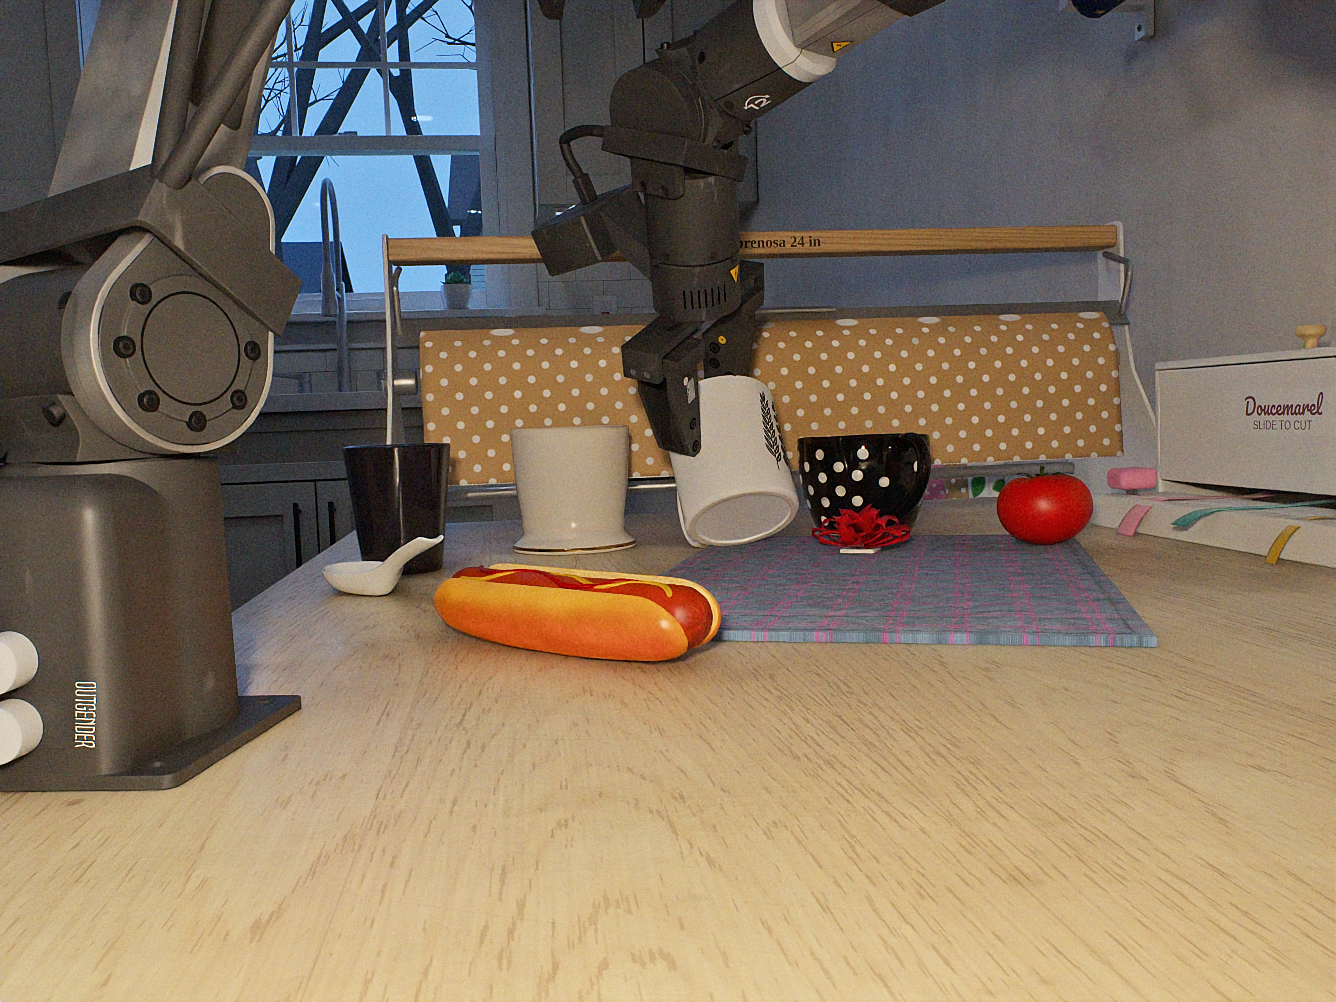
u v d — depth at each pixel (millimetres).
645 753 334
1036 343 1007
